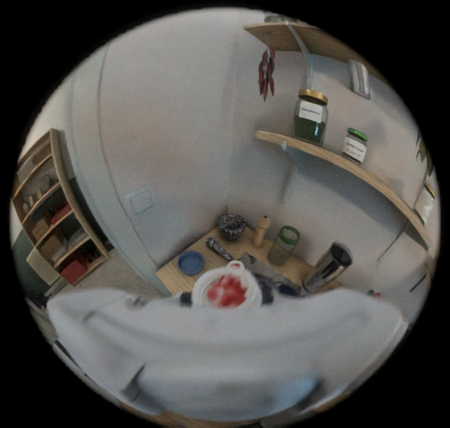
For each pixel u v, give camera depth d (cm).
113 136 18.6
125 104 15.9
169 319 5.3
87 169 16.6
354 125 17.5
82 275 96.7
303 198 41.9
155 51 8.6
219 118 38.2
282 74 20.8
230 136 47.1
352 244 33.9
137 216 33.7
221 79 27.6
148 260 43.8
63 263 80.3
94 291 5.2
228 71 26.3
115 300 5.6
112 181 23.4
